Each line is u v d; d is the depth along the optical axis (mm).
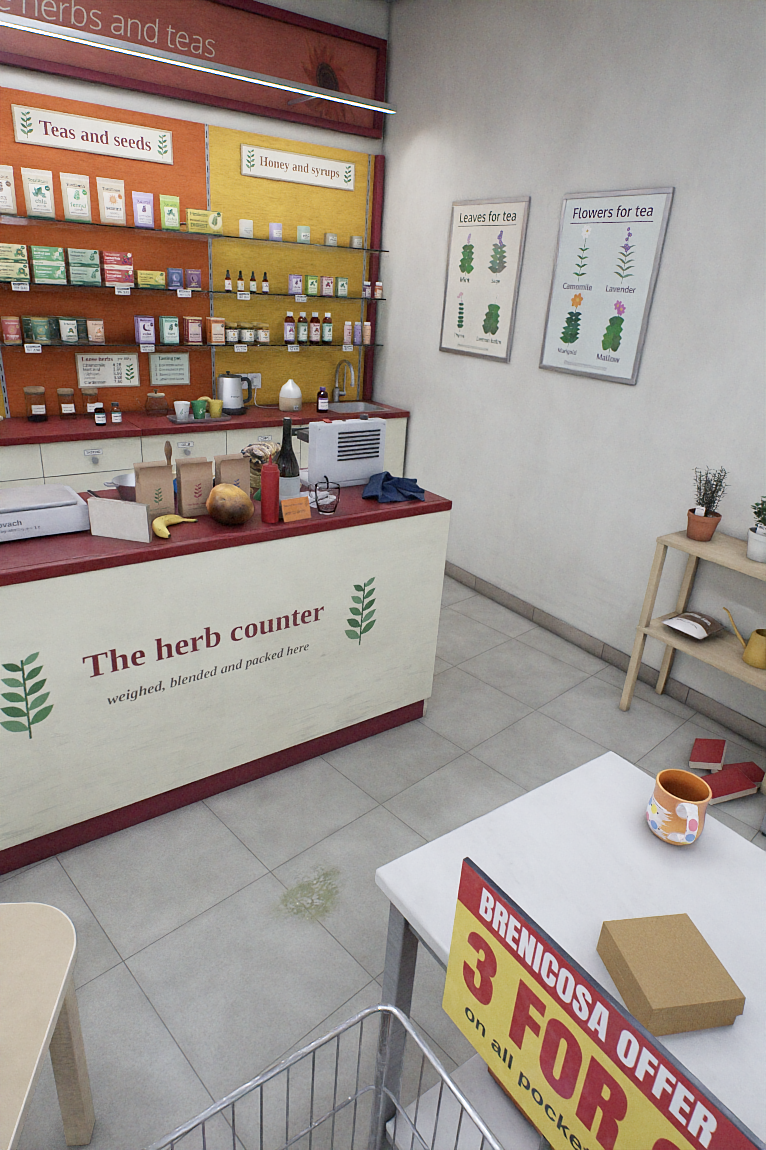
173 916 1898
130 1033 1604
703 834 1235
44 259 3088
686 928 985
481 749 2663
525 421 3513
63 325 3233
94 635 1882
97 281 3239
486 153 3412
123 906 1918
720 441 2718
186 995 1695
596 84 2877
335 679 2458
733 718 2867
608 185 2913
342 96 3398
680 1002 879
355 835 2214
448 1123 1318
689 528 2680
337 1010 1683
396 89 3848
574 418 3264
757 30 2364
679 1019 885
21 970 1114
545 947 620
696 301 2698
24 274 3063
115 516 1916
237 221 3683
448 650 3364
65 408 3387
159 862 2067
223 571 2043
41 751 1910
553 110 3064
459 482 3998
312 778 2452
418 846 2187
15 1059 990
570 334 3186
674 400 2844
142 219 3259
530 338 3393
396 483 2500
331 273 4095
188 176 3472
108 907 1912
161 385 3747
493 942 683
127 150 3275
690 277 2700
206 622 2070
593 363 3114
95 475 3301
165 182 3422
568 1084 628
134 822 2193
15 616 1743
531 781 2508
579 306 3120
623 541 3164
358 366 4421
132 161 3309
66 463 3207
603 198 2930
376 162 3994
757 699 2781
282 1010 1675
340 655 2431
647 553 3073
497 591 3884
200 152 3465
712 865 1168
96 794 2059
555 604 3566
